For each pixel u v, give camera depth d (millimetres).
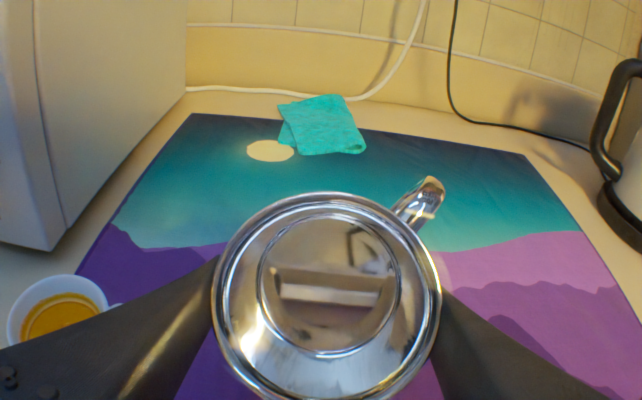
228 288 120
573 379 72
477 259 321
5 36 148
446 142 520
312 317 167
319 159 431
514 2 526
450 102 558
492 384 75
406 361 117
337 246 168
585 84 596
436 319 114
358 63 589
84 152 277
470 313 108
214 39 562
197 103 539
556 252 342
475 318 105
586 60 569
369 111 580
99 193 333
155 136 440
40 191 220
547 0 516
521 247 342
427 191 123
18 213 218
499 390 72
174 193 347
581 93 596
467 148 515
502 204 403
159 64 410
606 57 560
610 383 213
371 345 159
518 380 73
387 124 545
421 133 536
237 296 132
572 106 612
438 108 629
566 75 590
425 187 124
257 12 550
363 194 383
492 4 532
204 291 113
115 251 273
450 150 500
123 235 289
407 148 485
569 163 545
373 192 388
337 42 570
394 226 116
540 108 620
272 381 120
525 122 637
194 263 277
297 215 133
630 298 293
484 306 275
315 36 564
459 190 415
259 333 146
